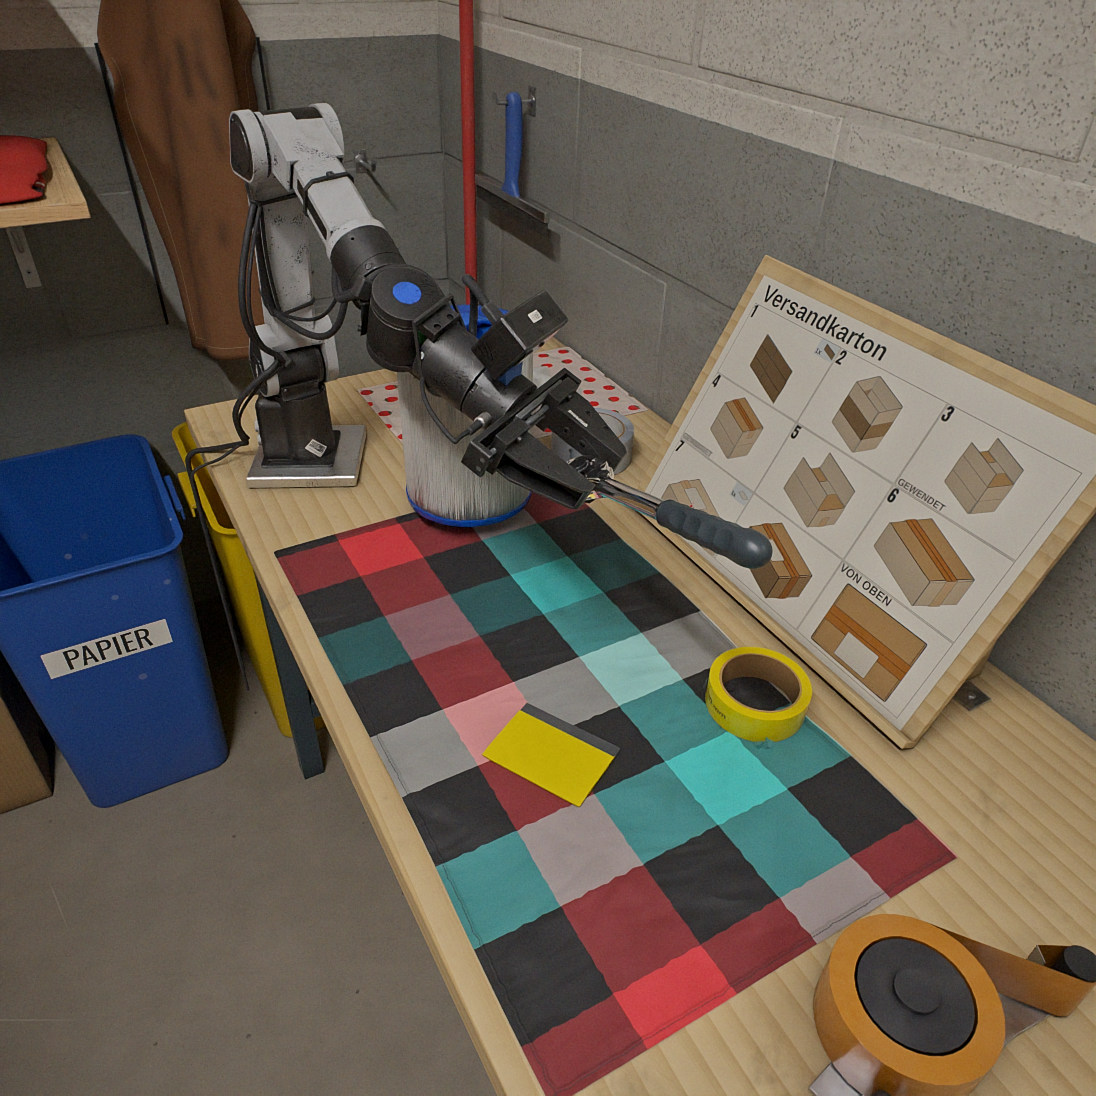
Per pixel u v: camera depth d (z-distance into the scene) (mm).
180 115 1317
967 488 759
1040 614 813
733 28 939
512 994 593
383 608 907
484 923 633
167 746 1613
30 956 1405
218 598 1981
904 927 584
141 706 1527
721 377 988
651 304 1217
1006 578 725
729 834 699
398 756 752
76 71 1325
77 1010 1340
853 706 817
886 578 806
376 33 1502
